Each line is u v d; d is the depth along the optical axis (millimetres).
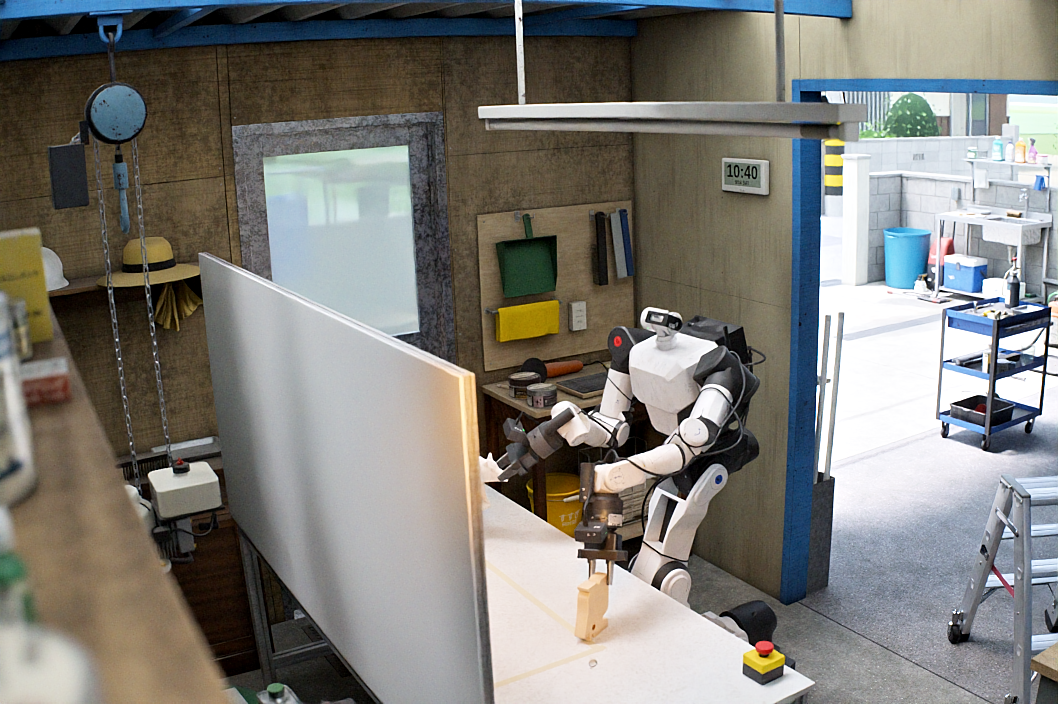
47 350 1032
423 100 3905
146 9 2136
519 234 4231
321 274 3899
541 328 4290
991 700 3221
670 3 2855
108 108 2095
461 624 1669
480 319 4228
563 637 2397
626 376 3090
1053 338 7746
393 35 3722
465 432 1538
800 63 3499
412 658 1910
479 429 4328
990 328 5452
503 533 3006
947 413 5912
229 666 3583
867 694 3343
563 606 2551
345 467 2054
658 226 4395
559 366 4350
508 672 2249
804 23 3444
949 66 2945
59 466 674
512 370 4357
